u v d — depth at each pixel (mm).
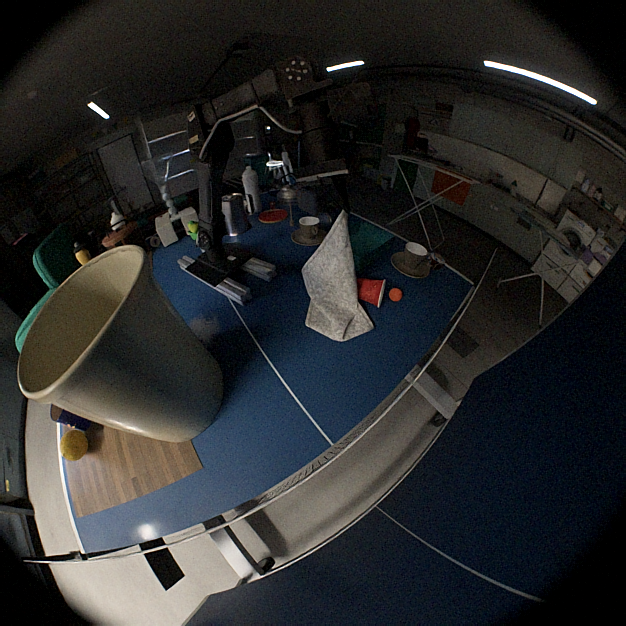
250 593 181
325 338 469
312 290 536
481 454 294
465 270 1842
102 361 123
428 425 906
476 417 455
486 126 1521
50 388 75
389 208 2924
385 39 937
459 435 461
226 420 342
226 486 255
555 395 189
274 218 897
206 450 298
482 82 992
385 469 779
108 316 278
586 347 153
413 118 2383
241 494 247
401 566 146
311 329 487
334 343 459
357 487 731
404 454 818
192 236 807
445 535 160
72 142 1521
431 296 552
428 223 2614
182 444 298
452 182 1552
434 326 478
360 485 736
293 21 733
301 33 991
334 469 805
